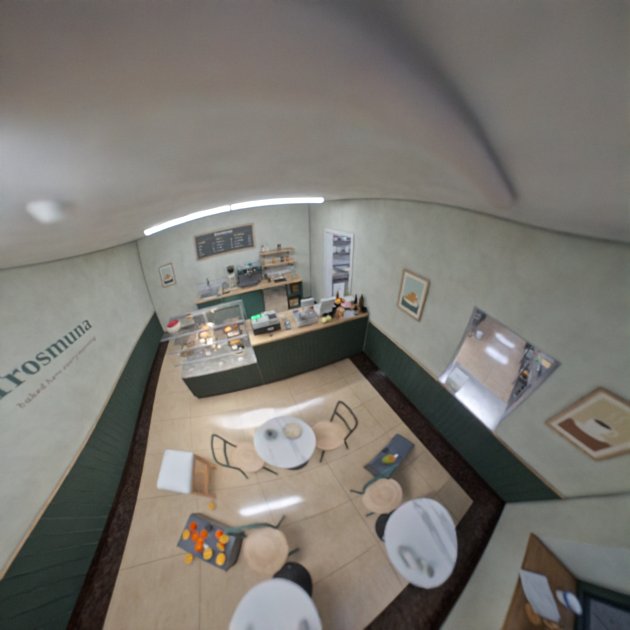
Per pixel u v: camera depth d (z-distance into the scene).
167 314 3.717
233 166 0.533
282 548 0.592
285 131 0.305
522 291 0.800
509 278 0.899
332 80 0.092
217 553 0.528
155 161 0.241
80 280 1.026
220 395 2.554
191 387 2.211
